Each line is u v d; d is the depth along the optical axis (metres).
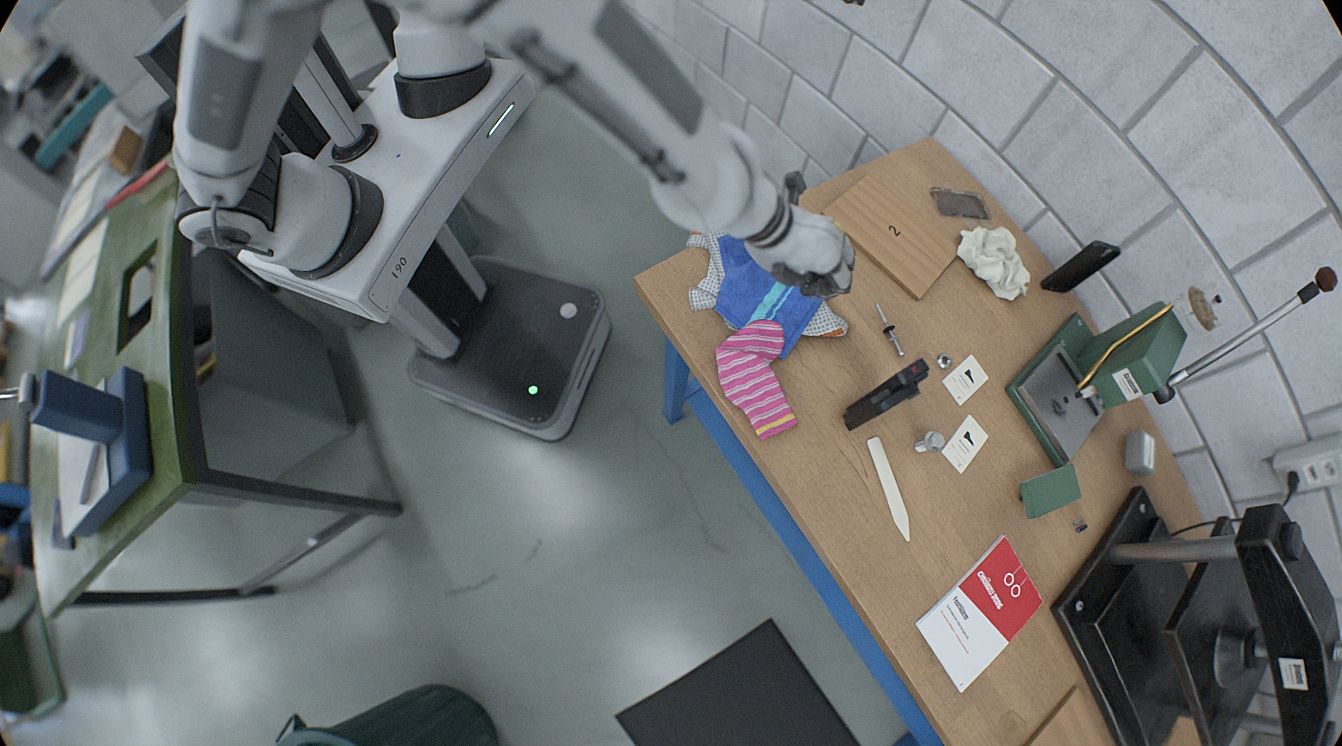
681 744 1.175
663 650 1.280
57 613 0.418
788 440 0.638
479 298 1.322
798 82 1.154
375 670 1.206
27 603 0.936
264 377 0.980
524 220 1.768
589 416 1.514
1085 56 0.479
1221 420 0.517
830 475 0.623
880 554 0.587
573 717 1.200
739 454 1.272
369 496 1.400
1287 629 0.215
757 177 0.371
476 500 1.414
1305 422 0.340
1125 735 0.435
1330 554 0.288
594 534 1.392
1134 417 0.658
